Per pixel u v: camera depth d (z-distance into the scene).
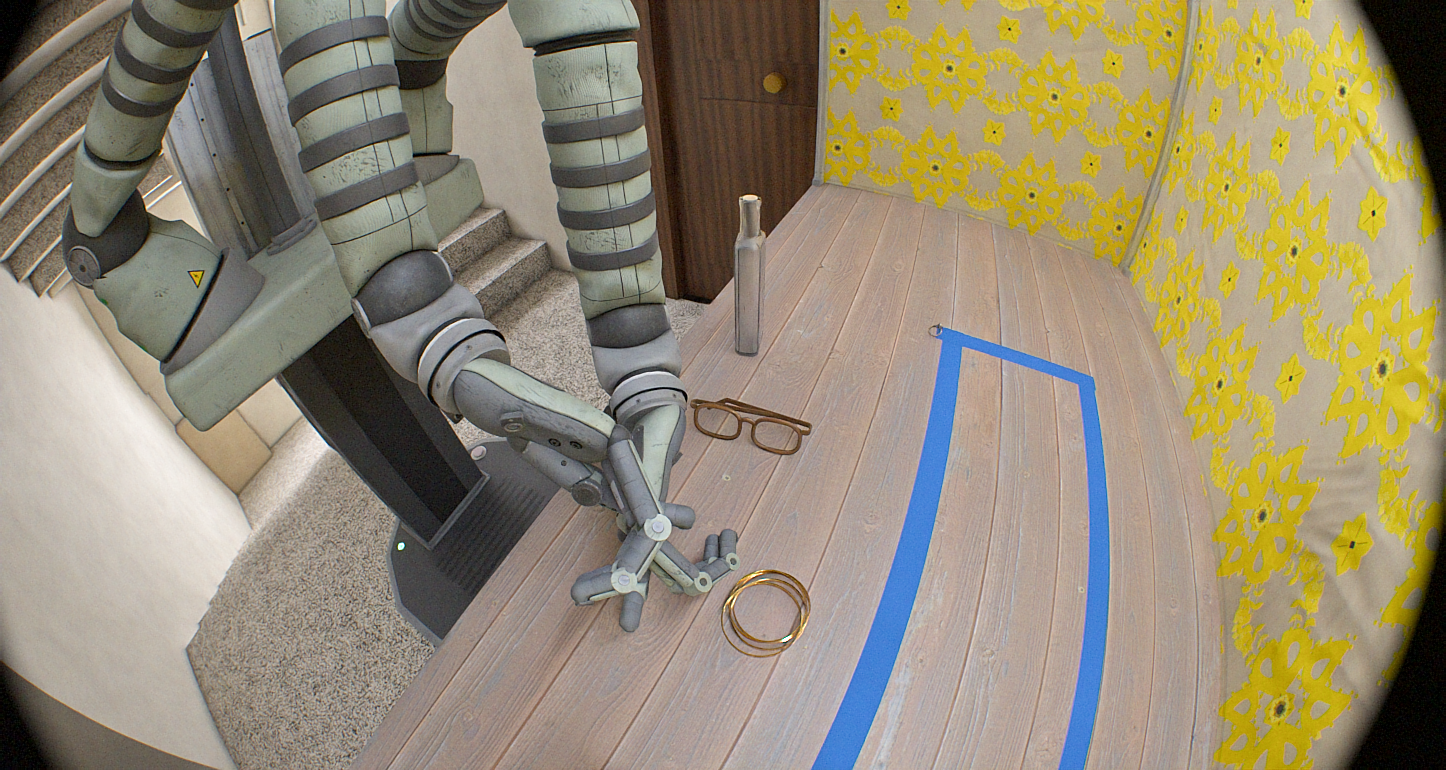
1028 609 0.330
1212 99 0.346
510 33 1.514
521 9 0.233
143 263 0.215
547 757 0.278
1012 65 0.645
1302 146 0.155
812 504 0.445
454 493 1.029
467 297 0.284
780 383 0.568
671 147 1.655
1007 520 0.402
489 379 0.252
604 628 0.365
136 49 0.086
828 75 0.856
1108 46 0.494
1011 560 0.370
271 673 0.852
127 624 0.535
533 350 1.912
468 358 0.254
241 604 1.003
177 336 0.265
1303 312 0.199
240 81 0.296
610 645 0.354
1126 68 0.498
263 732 0.694
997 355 0.580
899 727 0.280
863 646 0.337
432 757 0.265
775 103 1.356
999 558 0.374
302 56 0.155
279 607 1.029
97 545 0.588
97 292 0.170
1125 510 0.378
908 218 0.896
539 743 0.287
